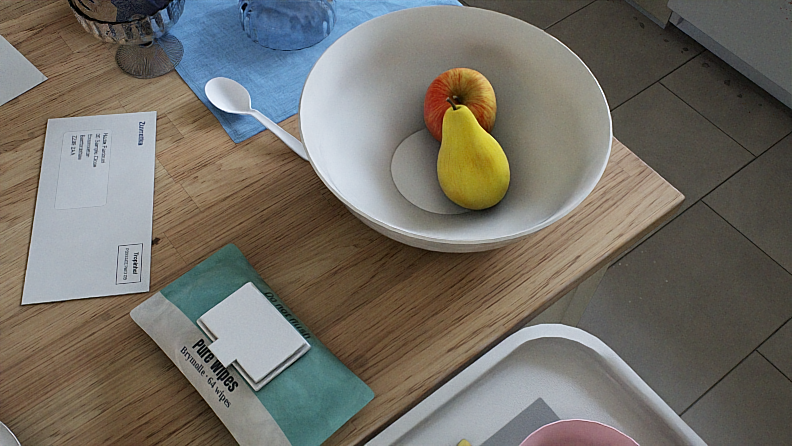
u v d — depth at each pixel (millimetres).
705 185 1728
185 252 719
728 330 1530
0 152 776
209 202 751
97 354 660
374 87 788
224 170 773
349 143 754
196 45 868
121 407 635
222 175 770
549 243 737
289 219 743
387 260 721
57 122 798
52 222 730
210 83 817
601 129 703
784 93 1838
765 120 1841
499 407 668
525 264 723
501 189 713
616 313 1542
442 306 696
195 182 764
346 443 624
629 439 605
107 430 624
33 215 736
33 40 864
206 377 608
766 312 1555
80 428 625
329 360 626
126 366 655
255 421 591
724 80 1910
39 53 853
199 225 736
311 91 717
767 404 1447
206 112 815
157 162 776
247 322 617
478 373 667
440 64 806
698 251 1630
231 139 795
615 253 745
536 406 670
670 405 1440
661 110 1849
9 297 687
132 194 751
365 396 621
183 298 652
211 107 818
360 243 730
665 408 655
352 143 756
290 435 595
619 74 1911
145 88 830
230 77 842
